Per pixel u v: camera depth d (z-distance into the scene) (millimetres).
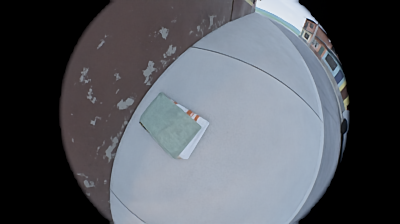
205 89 379
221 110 344
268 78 410
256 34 687
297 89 394
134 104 337
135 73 275
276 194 194
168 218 170
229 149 292
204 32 551
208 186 245
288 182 205
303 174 195
